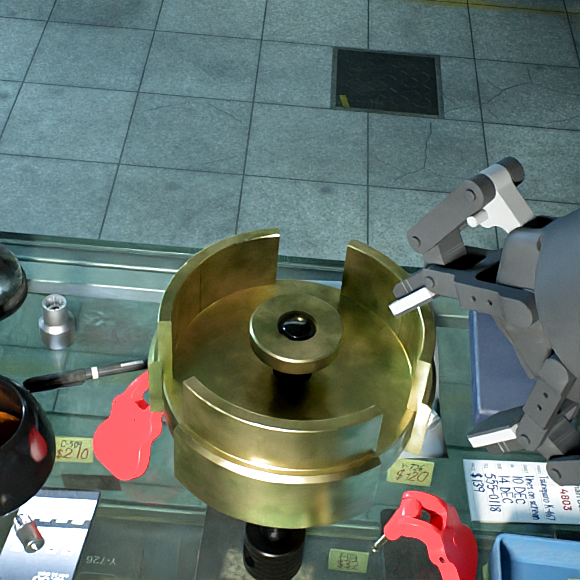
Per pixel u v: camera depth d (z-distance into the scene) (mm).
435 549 740
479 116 2781
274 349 592
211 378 624
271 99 2772
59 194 2451
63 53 2856
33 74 2778
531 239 400
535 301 406
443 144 2685
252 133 2663
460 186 414
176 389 616
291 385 624
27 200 2429
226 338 647
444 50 2995
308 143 2650
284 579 768
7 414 846
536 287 378
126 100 2725
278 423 549
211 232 2395
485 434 481
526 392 886
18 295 939
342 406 616
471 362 926
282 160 2595
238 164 2573
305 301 619
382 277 646
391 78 2876
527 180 2605
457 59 2967
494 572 765
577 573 790
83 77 2784
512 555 793
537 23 3133
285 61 2901
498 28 3098
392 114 2761
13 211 2399
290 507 585
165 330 599
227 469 573
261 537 752
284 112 2735
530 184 2595
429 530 733
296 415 609
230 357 636
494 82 2898
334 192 2523
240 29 2999
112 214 2415
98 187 2478
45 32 2921
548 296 371
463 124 2751
